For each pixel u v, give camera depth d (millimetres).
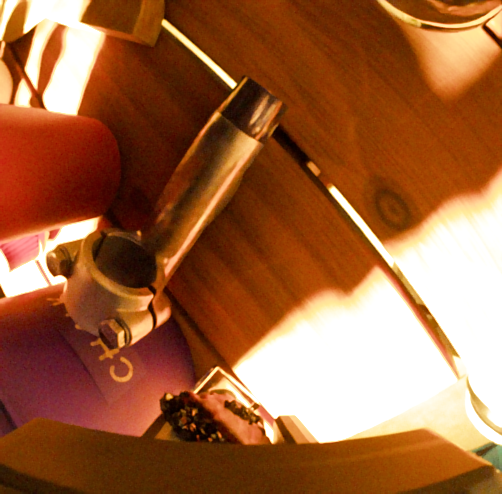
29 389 121
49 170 165
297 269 191
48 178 166
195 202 145
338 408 199
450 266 152
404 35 134
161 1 180
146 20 175
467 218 143
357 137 160
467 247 146
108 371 166
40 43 254
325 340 193
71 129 184
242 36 172
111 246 156
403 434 54
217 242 211
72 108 246
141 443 50
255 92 122
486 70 119
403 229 160
